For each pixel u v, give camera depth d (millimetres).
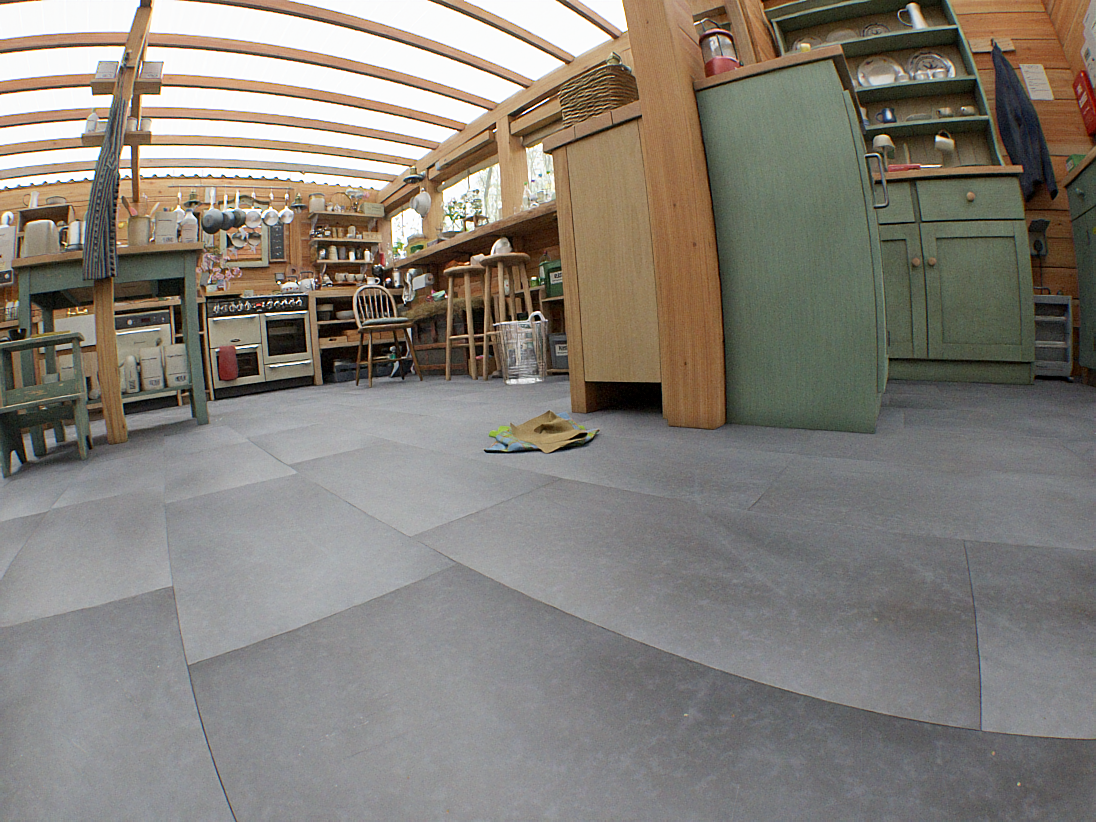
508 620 370
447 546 529
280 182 4177
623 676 285
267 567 467
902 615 276
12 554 387
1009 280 1151
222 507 679
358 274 4811
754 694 243
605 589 409
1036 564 259
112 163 1195
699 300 1007
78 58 1316
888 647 246
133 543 501
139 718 198
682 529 523
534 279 3369
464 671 302
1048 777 80
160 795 142
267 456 1081
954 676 192
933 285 1398
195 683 253
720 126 951
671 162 985
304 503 703
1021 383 1180
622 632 338
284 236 4285
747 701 238
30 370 1182
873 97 1584
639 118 1100
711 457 812
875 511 476
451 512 644
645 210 1151
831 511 503
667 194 1011
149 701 219
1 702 142
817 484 603
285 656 307
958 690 179
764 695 239
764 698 237
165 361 1734
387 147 4019
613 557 473
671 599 378
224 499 724
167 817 129
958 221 1272
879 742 170
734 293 1021
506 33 2413
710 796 172
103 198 1190
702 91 957
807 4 1551
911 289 1472
